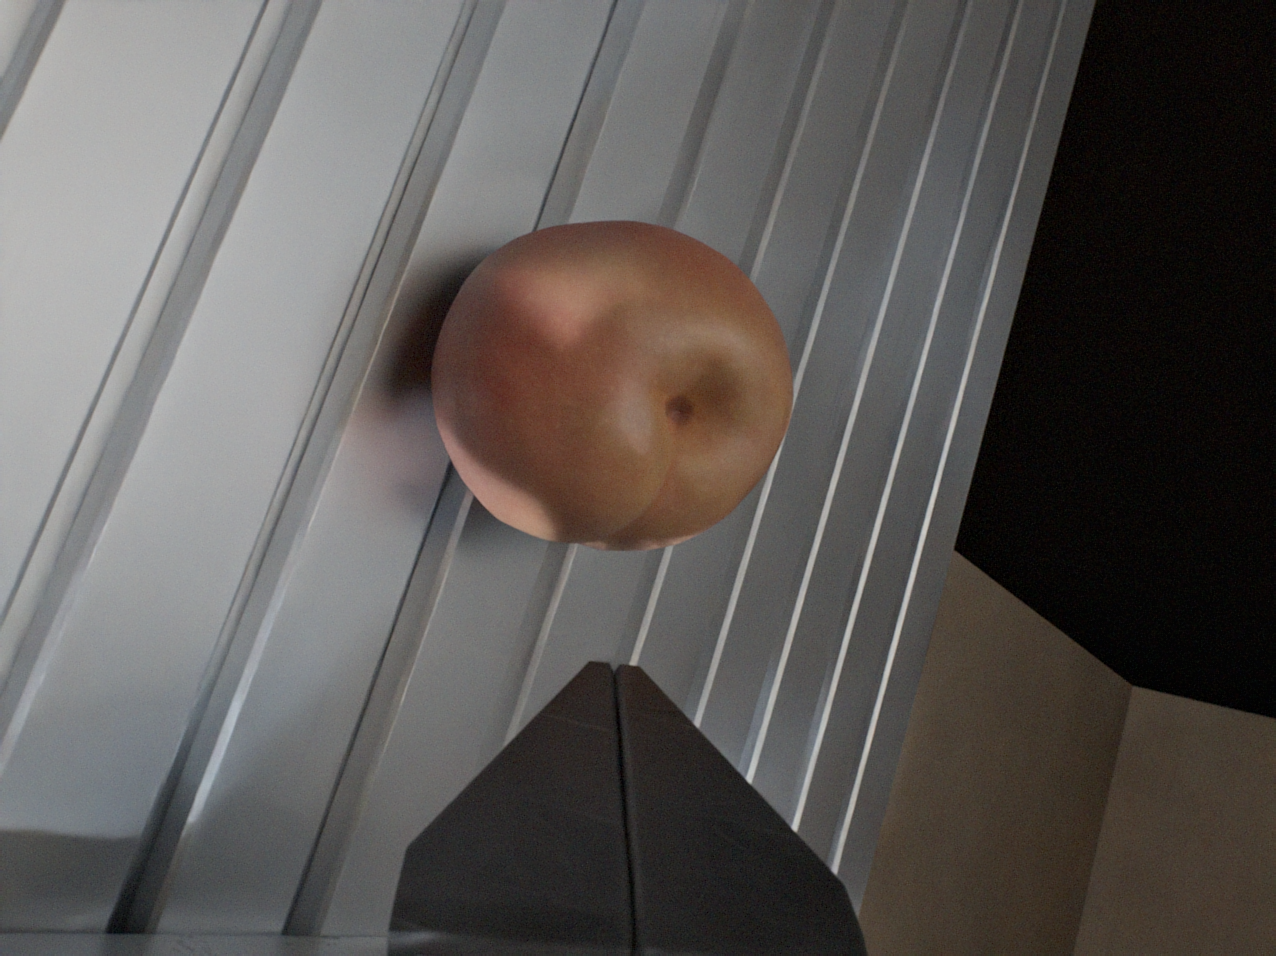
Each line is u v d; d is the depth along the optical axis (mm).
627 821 129
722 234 327
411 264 242
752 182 335
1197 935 3380
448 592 261
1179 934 3411
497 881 114
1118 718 3671
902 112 401
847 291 385
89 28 186
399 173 238
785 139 354
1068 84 518
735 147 327
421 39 238
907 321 422
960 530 2296
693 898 116
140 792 208
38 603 201
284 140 216
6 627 198
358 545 240
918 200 418
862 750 438
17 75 180
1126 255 1003
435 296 248
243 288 213
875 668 434
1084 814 3503
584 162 281
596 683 160
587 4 274
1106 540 2000
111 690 202
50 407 188
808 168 358
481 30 255
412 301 244
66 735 197
